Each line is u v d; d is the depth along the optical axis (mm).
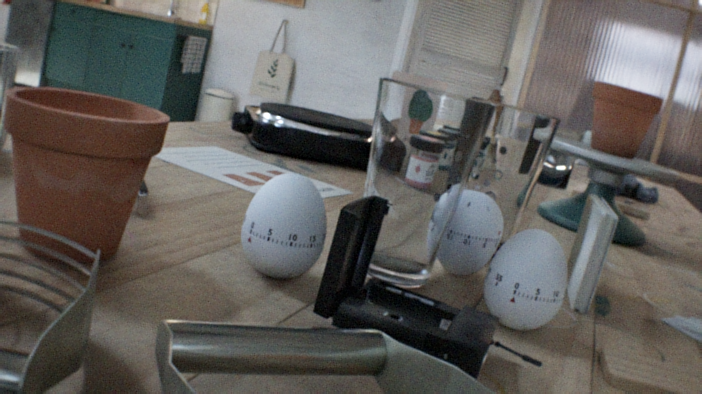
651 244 940
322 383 326
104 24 5617
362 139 980
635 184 1464
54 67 5871
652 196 1471
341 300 402
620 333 505
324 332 301
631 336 503
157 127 392
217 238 512
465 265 540
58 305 321
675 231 1134
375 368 308
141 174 406
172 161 735
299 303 422
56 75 5872
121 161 382
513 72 9061
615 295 614
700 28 4852
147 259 433
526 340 447
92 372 283
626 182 1512
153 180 639
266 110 988
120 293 371
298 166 889
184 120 5894
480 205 532
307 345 292
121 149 373
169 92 5559
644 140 4868
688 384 401
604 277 675
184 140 885
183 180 667
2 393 208
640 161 930
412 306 407
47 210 377
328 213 673
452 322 384
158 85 5485
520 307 440
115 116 445
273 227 431
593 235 535
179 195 608
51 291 350
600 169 913
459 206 534
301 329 298
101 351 302
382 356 307
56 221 380
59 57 5838
